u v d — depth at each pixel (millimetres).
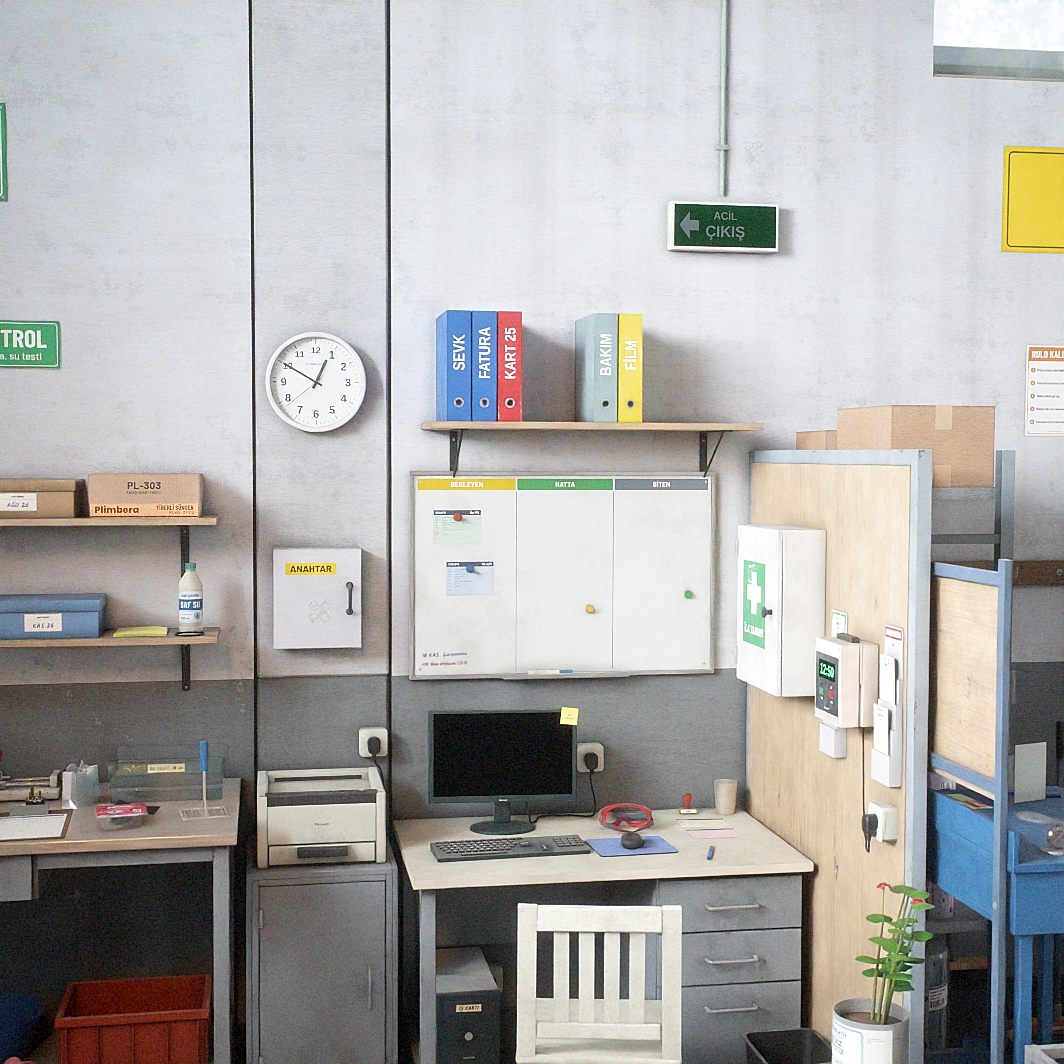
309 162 4589
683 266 4809
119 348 4520
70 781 4249
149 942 4627
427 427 4506
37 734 4537
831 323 4905
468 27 4652
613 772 4856
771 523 4660
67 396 4502
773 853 4356
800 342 4890
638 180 4769
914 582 3644
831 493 4167
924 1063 4001
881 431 4115
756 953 4280
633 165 4764
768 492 4686
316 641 4581
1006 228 4991
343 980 4291
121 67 4480
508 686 4781
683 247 4755
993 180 4977
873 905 3900
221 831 3982
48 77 4446
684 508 4835
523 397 4741
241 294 4574
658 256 4793
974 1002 5118
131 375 4530
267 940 4247
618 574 4808
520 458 4750
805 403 4904
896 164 4916
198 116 4526
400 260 4652
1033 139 4993
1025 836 3564
